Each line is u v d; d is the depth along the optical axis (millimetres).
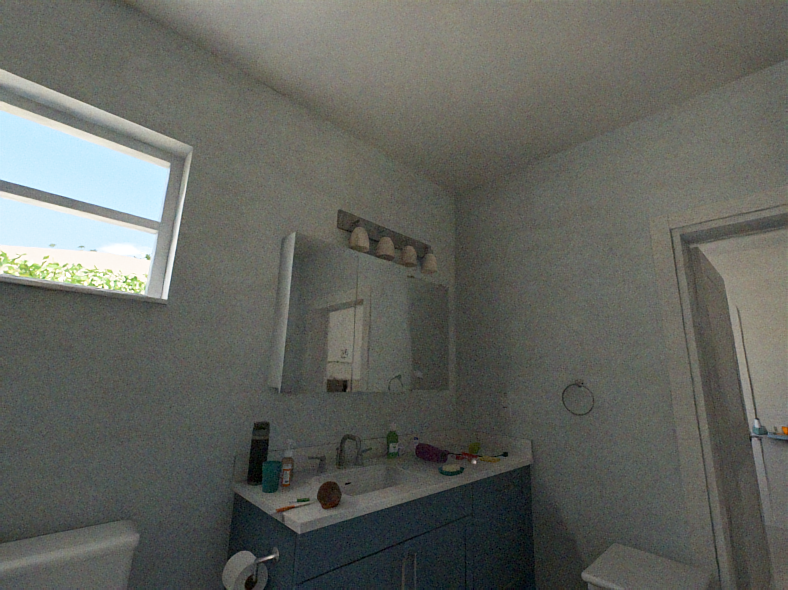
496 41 1585
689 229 1777
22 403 1115
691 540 1567
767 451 3558
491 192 2678
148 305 1381
